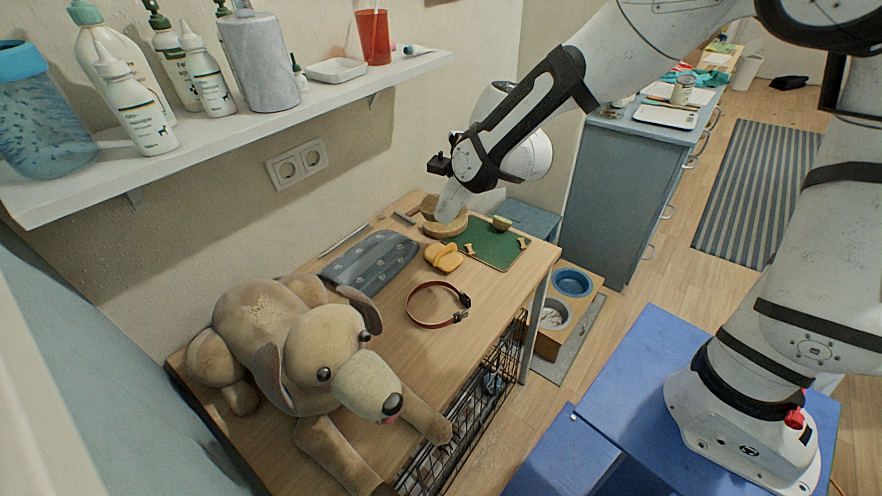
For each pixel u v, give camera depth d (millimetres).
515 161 551
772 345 391
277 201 842
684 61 1991
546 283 1078
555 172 1664
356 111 926
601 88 419
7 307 189
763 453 534
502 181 560
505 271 926
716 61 2138
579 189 1675
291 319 650
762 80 4275
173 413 504
